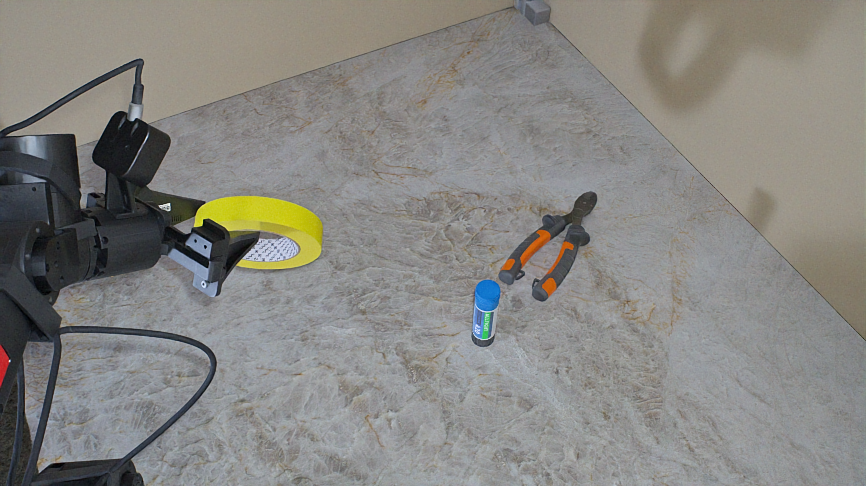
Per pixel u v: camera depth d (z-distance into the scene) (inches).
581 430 32.27
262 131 42.85
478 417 32.60
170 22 39.46
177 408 32.74
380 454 31.58
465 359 34.28
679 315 35.74
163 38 39.91
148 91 41.70
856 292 34.42
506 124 43.31
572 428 32.33
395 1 45.23
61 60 38.13
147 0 38.05
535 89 45.10
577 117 43.70
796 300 36.28
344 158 41.64
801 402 33.10
